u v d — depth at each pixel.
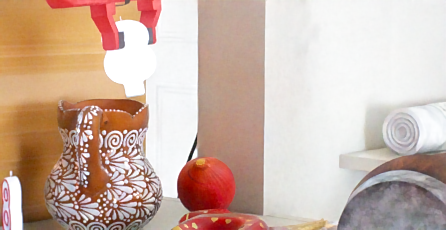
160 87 3.768
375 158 1.658
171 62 3.734
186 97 3.704
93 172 1.374
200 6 1.635
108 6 1.278
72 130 1.410
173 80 3.733
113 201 1.392
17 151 1.508
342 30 1.682
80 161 1.365
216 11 1.618
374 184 1.078
